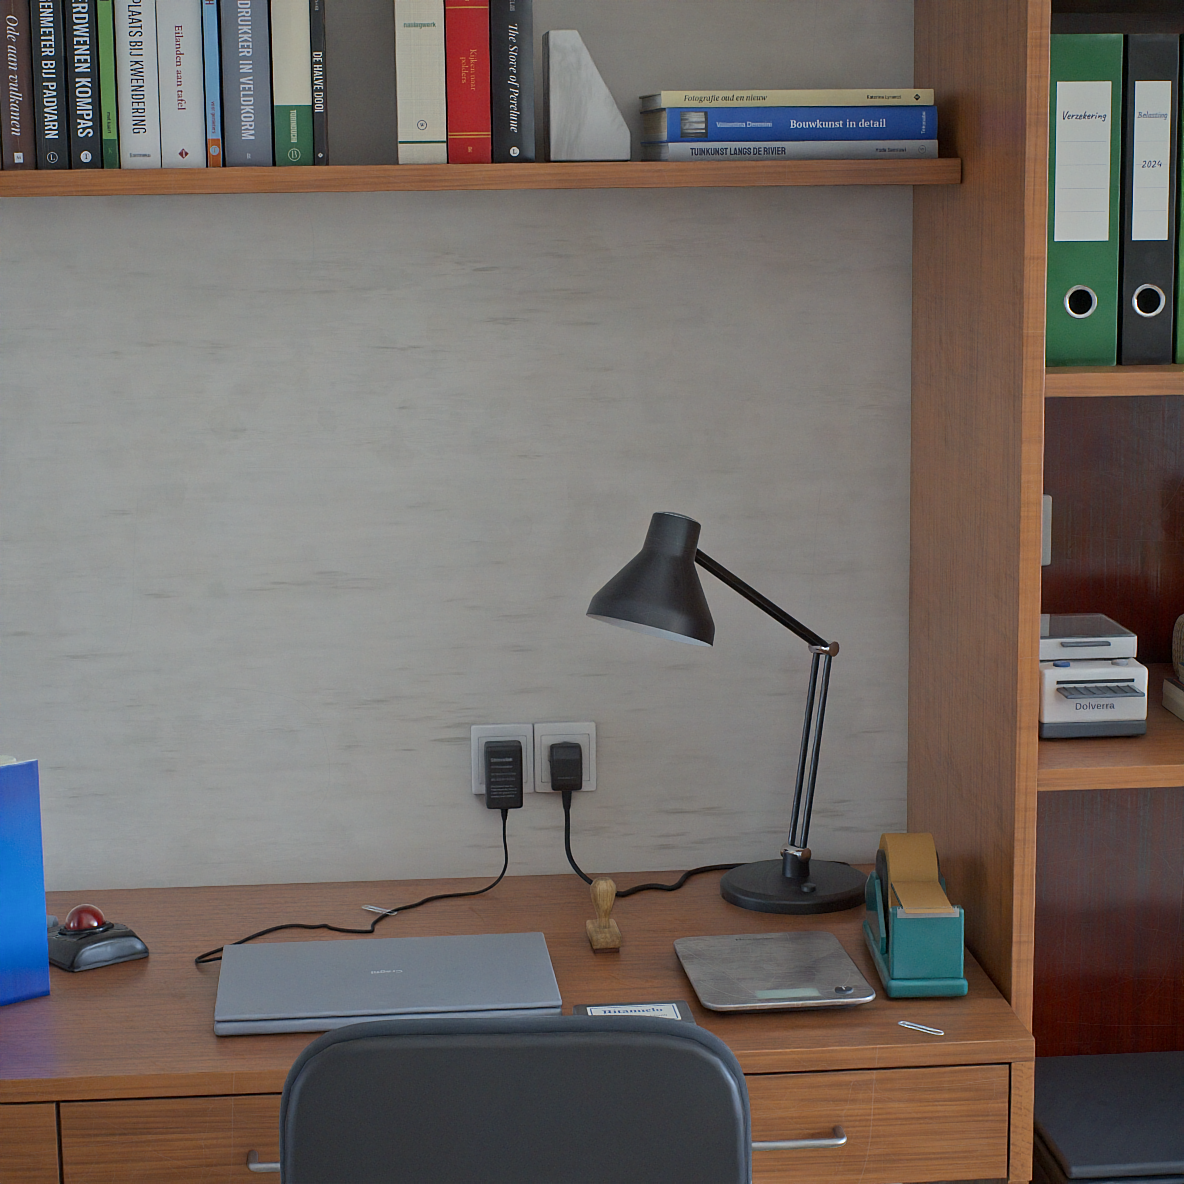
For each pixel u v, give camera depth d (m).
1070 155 2.411
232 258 2.771
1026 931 2.451
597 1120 2.088
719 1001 2.416
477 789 2.884
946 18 2.627
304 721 2.866
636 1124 2.089
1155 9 2.737
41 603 2.819
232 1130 2.307
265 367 2.795
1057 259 2.427
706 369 2.835
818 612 2.894
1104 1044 3.003
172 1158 2.306
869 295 2.836
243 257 2.772
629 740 2.901
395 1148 2.089
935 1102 2.358
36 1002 2.490
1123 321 2.444
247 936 2.697
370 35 2.743
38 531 2.805
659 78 2.776
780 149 2.569
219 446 2.805
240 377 2.794
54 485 2.798
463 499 2.838
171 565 2.823
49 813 2.860
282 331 2.789
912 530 2.869
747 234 2.813
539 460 2.837
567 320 2.813
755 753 2.916
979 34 2.486
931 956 2.458
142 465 2.802
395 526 2.837
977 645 2.566
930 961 2.459
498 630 2.866
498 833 2.907
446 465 2.830
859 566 2.888
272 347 2.792
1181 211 2.432
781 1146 2.316
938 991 2.459
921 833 2.592
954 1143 2.367
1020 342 2.360
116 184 2.504
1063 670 2.531
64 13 2.544
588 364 2.824
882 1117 2.356
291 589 2.839
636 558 2.617
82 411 2.786
